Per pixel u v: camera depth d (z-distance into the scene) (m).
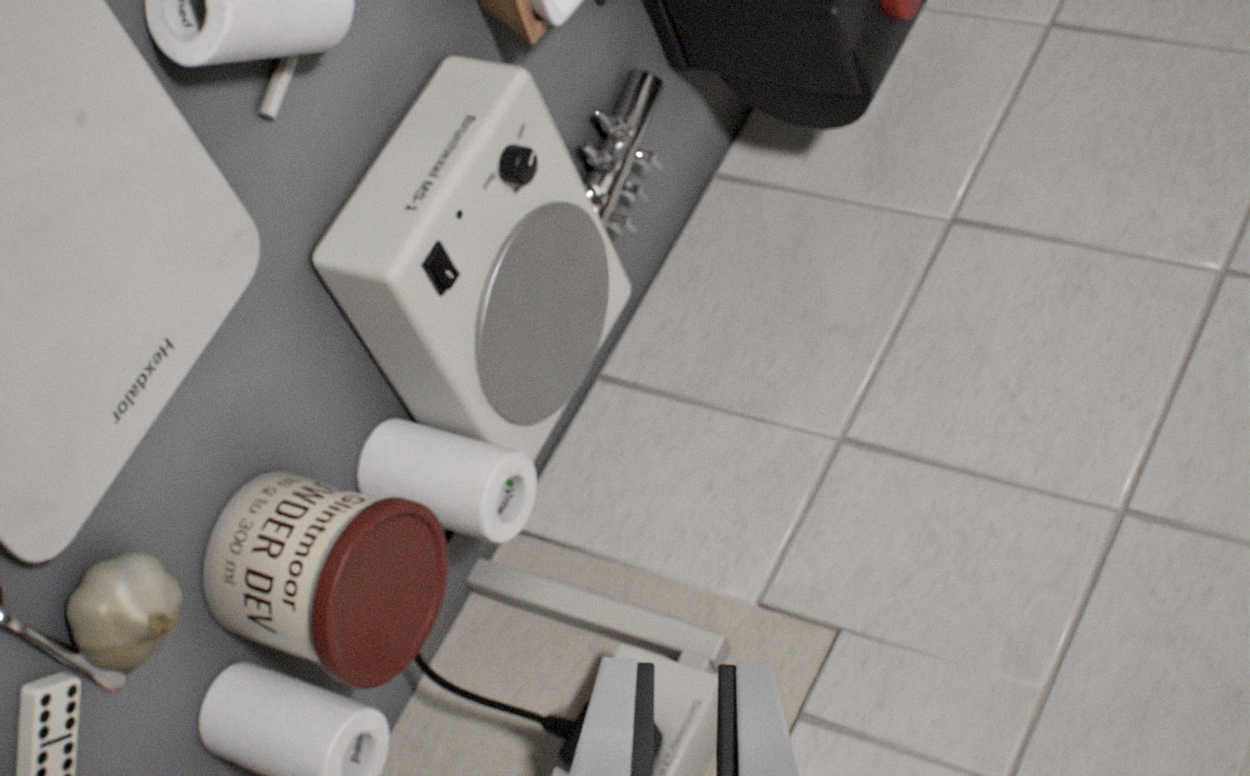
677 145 1.163
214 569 0.883
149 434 0.841
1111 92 1.150
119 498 0.834
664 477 1.083
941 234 1.128
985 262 1.104
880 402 1.070
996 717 0.943
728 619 1.025
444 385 0.942
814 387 1.089
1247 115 1.110
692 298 1.152
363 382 0.958
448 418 0.972
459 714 1.040
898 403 1.066
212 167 0.813
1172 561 0.964
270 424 0.907
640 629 1.021
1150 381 1.028
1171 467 0.994
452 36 0.960
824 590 1.012
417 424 0.977
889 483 1.038
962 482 1.025
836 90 1.081
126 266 0.784
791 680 0.994
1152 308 1.054
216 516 0.889
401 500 0.878
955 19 1.221
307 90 0.880
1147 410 1.018
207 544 0.888
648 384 1.125
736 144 1.214
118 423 0.799
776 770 0.206
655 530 1.065
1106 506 0.995
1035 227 1.108
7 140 0.721
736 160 1.206
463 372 0.938
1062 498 1.005
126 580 0.811
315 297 0.915
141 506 0.847
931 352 1.079
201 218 0.814
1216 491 0.979
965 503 1.017
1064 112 1.151
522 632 1.058
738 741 0.211
